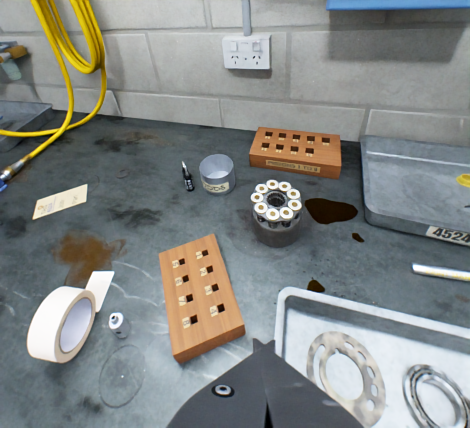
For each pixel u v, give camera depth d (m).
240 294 0.445
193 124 0.876
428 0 0.418
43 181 0.734
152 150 0.789
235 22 0.655
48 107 0.994
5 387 0.383
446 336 0.341
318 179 0.626
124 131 0.891
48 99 1.088
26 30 0.906
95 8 0.764
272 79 0.711
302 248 0.496
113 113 1.004
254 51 0.646
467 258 0.449
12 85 1.115
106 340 0.415
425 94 0.608
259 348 0.099
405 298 0.413
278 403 0.064
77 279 0.499
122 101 0.950
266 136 0.710
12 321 0.453
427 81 0.591
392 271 0.447
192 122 0.897
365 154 0.605
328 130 0.744
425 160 0.629
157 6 0.699
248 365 0.084
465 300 0.402
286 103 0.740
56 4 0.803
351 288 0.433
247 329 0.405
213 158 0.656
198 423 0.056
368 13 0.554
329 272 0.457
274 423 0.057
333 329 0.390
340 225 0.525
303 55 0.648
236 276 0.470
